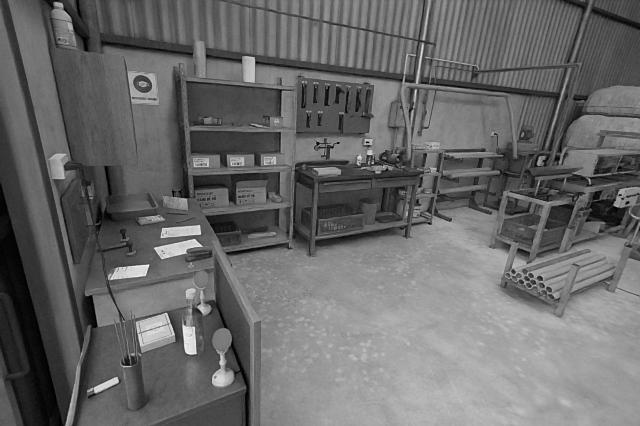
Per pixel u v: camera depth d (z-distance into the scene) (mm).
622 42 6212
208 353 1147
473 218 4868
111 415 915
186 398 975
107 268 1441
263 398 1719
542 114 5745
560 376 2004
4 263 1218
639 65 6817
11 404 1063
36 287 1132
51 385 1565
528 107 5487
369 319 2404
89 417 907
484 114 4976
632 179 4277
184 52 2794
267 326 2261
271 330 2224
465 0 4135
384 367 1972
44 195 1062
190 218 2062
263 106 3296
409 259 3405
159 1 2644
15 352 1229
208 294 1550
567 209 3809
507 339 2294
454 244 3867
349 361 2000
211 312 1364
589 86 6192
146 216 2057
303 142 3639
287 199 3768
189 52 2798
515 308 2667
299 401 1715
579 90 6048
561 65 3662
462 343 2222
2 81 938
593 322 2558
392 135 4231
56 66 1373
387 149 4264
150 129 2878
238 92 3138
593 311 2704
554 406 1796
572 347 2264
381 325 2347
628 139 4847
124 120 1543
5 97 950
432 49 4114
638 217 4277
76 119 1457
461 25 4223
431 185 4901
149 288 1405
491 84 4879
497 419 1694
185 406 951
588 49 5780
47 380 1520
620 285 3163
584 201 3591
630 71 6701
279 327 2258
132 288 1370
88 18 2384
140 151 2894
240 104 3181
